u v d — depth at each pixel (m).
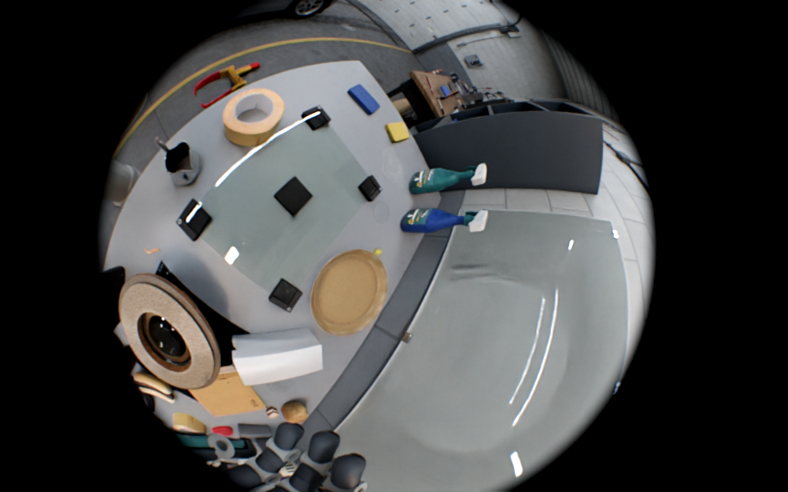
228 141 0.171
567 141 0.177
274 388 0.260
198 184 0.150
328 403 0.351
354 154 0.377
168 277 0.115
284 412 0.237
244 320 0.233
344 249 0.393
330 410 0.328
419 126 0.828
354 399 0.336
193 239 0.149
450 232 0.580
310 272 0.336
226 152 0.175
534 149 0.312
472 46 1.044
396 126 0.449
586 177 0.184
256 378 0.177
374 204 0.445
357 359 0.437
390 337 0.440
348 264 0.398
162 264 0.105
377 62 1.324
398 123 0.455
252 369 0.176
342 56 0.965
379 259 0.438
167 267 0.115
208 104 0.352
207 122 0.120
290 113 0.241
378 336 0.463
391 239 0.508
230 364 0.192
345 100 0.324
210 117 0.120
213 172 0.168
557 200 0.329
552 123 0.181
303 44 0.600
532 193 0.428
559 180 0.305
